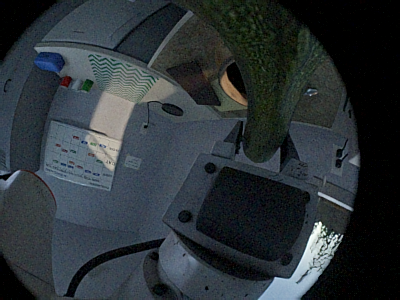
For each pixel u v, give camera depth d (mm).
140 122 999
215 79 310
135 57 354
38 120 429
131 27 262
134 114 954
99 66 368
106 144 894
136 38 312
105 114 834
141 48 346
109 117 858
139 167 1104
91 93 716
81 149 792
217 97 408
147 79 463
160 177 1155
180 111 754
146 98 735
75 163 786
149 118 1028
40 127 487
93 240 805
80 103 693
